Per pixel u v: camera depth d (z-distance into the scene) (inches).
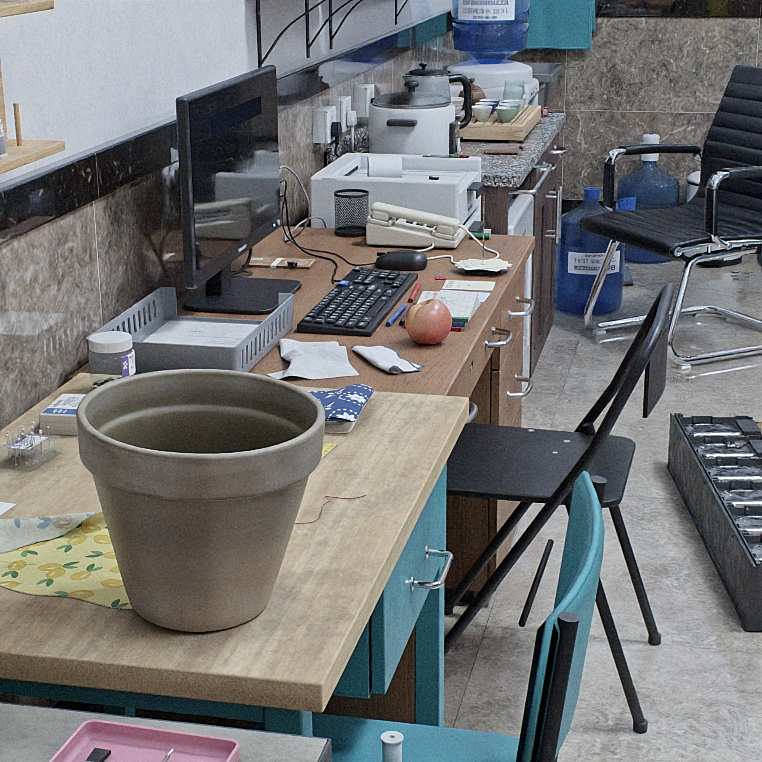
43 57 90.37
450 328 99.57
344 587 61.81
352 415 79.91
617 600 128.24
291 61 143.42
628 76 249.40
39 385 90.66
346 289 111.17
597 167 255.16
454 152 156.27
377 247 128.43
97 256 98.17
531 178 172.56
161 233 109.51
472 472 108.82
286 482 55.27
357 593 61.27
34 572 63.42
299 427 60.46
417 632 87.98
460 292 110.06
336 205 137.71
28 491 72.25
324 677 54.68
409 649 94.74
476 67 198.20
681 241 185.88
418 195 135.71
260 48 132.99
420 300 107.87
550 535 141.48
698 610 126.37
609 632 106.07
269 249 127.97
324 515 69.11
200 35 117.63
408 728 75.08
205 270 103.13
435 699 89.11
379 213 127.68
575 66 250.78
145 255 106.62
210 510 54.50
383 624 69.09
